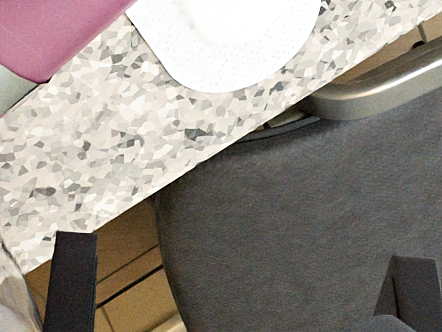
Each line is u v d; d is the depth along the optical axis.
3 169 0.290
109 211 0.315
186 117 0.302
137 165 0.307
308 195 0.930
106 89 0.285
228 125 0.310
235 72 0.297
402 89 0.862
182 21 0.279
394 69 0.861
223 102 0.304
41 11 0.168
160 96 0.294
